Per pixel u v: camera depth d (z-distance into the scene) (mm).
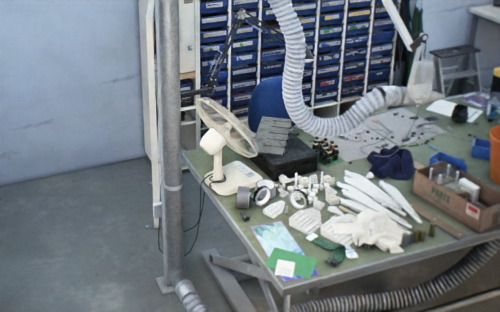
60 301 4000
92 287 4106
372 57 5668
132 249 4436
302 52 3223
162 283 4115
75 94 5143
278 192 3608
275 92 4783
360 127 4283
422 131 4220
